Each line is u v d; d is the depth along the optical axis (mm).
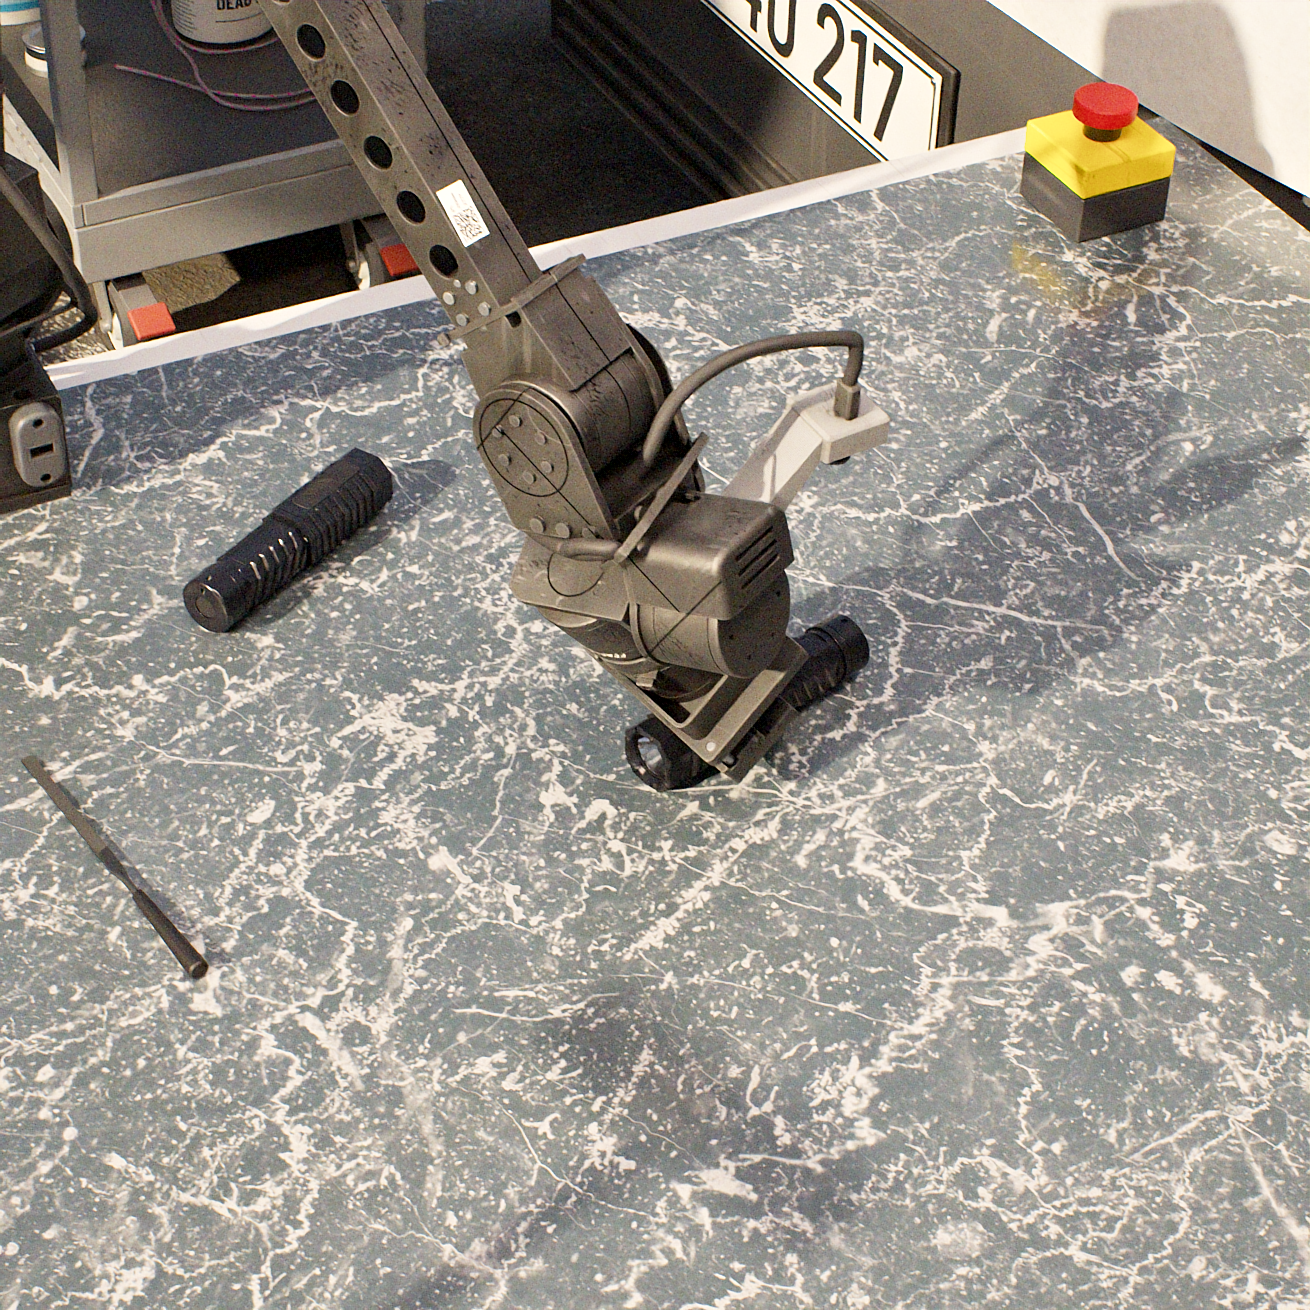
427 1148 1218
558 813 1381
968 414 1647
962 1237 1187
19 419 1517
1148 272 1770
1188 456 1620
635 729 1383
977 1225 1192
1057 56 2075
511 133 3314
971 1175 1212
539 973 1299
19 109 2932
